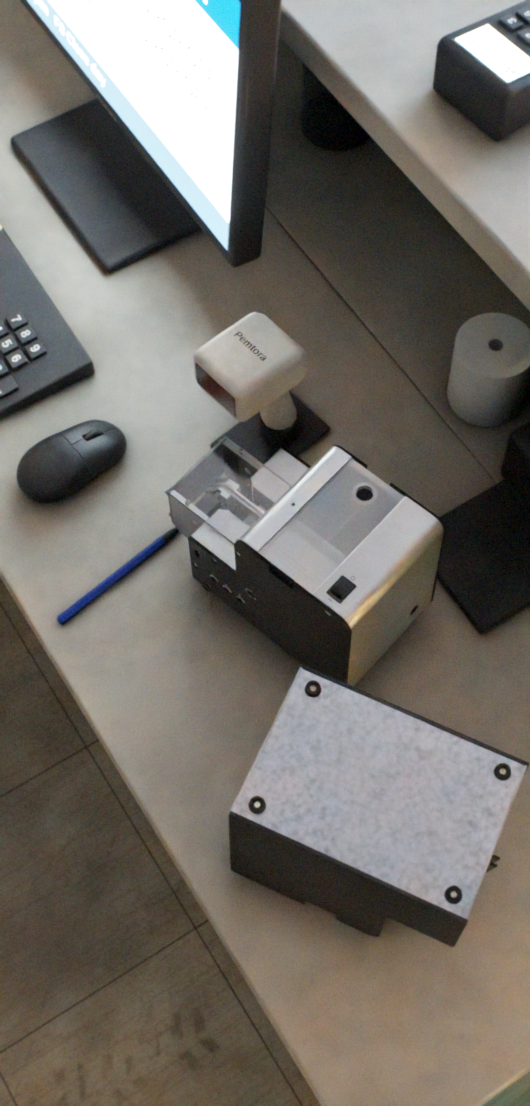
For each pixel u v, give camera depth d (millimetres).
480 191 1098
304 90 1535
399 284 1450
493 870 1152
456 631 1258
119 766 1199
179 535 1307
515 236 1076
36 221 1494
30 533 1309
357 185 1516
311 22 1192
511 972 1113
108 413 1374
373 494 1148
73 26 1413
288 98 1580
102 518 1317
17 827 1958
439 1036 1089
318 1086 1072
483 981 1109
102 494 1330
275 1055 1809
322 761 1044
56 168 1512
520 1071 1077
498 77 1086
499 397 1321
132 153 1522
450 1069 1078
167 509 1321
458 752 1049
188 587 1281
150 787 1189
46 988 1851
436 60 1125
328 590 1100
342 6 1201
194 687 1233
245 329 1220
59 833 1954
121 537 1307
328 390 1386
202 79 1211
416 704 1224
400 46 1177
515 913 1135
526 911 1136
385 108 1142
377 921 1084
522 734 1210
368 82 1157
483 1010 1099
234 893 1145
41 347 1384
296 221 1492
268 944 1125
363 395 1383
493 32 1118
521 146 1121
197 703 1226
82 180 1504
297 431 1343
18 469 1315
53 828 1957
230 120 1199
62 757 2008
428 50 1174
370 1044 1087
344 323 1426
